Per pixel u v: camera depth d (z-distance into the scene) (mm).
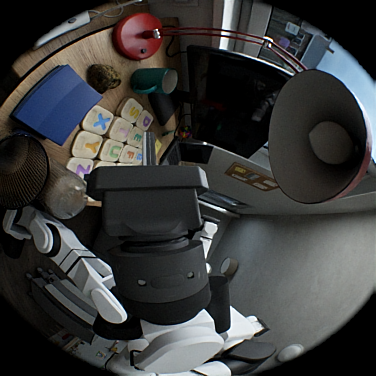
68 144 195
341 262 475
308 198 93
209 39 203
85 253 373
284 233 1674
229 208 4220
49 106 87
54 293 427
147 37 124
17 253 225
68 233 368
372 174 269
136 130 369
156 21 88
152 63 241
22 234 294
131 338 153
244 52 261
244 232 3135
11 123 54
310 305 434
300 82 65
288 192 112
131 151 405
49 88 69
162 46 205
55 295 413
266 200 1654
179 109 598
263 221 2526
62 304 375
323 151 77
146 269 71
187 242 110
